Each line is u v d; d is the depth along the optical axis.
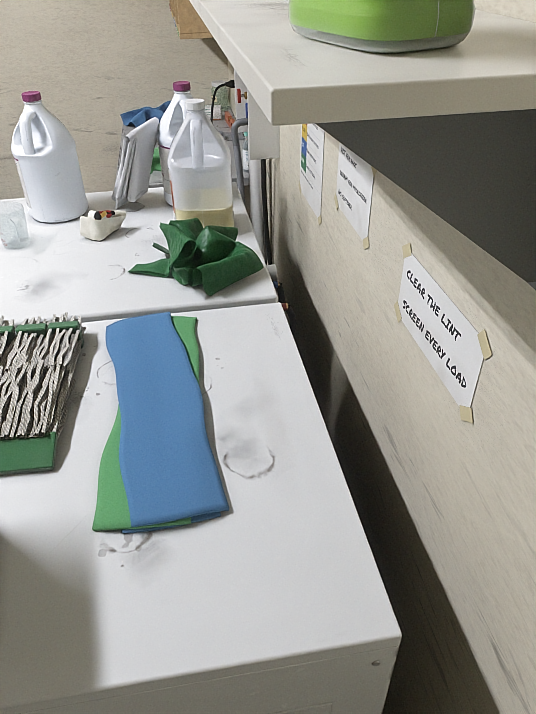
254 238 1.376
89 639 0.598
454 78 0.305
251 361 0.980
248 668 0.582
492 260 0.583
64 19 2.506
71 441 0.834
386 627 0.602
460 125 0.410
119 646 0.591
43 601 0.633
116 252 1.330
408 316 0.820
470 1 0.362
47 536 0.702
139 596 0.636
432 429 0.784
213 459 0.786
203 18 0.658
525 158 0.433
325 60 0.353
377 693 0.671
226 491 0.753
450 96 0.309
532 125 0.418
